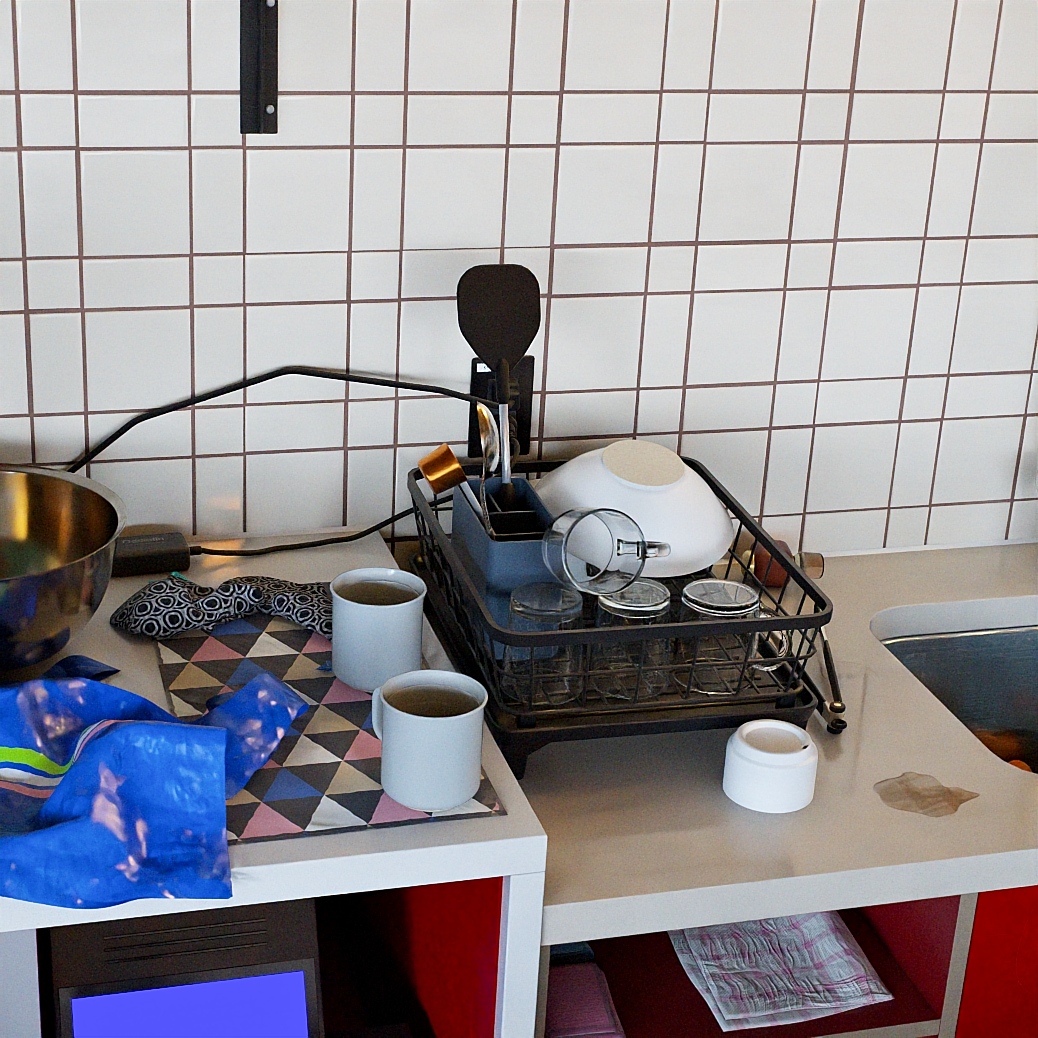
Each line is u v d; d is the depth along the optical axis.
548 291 2.149
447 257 2.100
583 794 1.819
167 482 2.109
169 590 1.929
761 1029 1.823
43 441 2.055
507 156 2.078
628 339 2.195
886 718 1.991
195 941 1.815
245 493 2.140
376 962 2.180
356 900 2.275
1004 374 2.351
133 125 1.958
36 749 1.655
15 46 1.900
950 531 2.413
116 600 1.988
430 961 1.915
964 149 2.221
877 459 2.345
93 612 1.821
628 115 2.096
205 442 2.104
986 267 2.287
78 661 1.838
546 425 2.208
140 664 1.860
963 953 1.829
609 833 1.758
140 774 1.579
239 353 2.077
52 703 1.714
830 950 1.919
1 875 1.478
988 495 2.408
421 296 2.109
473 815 1.635
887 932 1.951
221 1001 1.816
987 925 1.824
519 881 1.622
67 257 1.991
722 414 2.264
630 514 1.969
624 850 1.733
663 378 2.226
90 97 1.936
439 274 2.105
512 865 1.614
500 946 1.664
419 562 2.168
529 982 1.665
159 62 1.942
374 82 2.008
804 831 1.778
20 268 1.980
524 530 1.980
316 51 1.980
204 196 2.004
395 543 2.212
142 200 1.988
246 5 1.940
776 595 2.259
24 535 1.952
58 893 1.496
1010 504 2.424
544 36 2.039
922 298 2.279
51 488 1.937
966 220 2.256
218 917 1.823
